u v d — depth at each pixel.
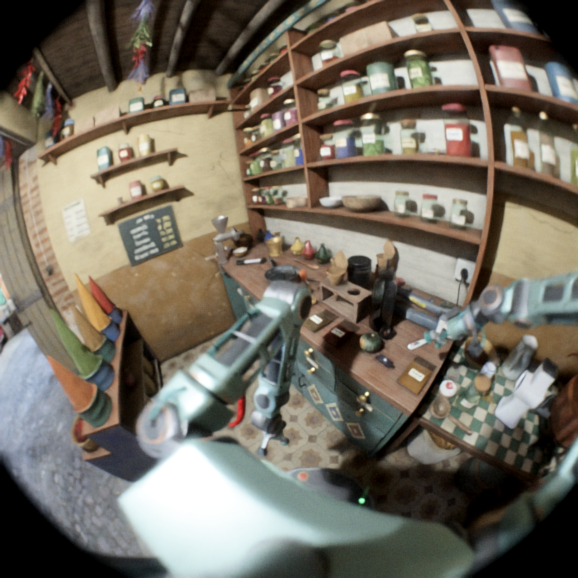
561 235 0.237
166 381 1.411
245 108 1.208
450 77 0.324
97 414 0.419
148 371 1.297
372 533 0.058
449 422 0.402
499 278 0.517
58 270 0.804
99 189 0.898
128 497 0.061
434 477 0.542
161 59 0.611
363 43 0.381
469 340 0.615
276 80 0.897
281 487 0.119
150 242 1.291
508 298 0.233
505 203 0.413
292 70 0.685
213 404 0.230
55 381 1.030
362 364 0.563
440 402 0.465
